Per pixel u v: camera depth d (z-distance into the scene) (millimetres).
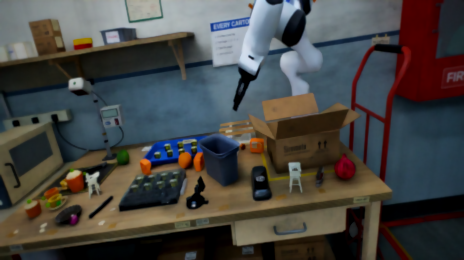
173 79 1529
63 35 1445
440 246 1591
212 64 1506
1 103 1556
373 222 908
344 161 908
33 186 1347
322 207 850
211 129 1627
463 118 1631
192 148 1311
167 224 861
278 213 855
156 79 1527
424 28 1275
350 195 847
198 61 1499
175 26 1440
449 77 1330
